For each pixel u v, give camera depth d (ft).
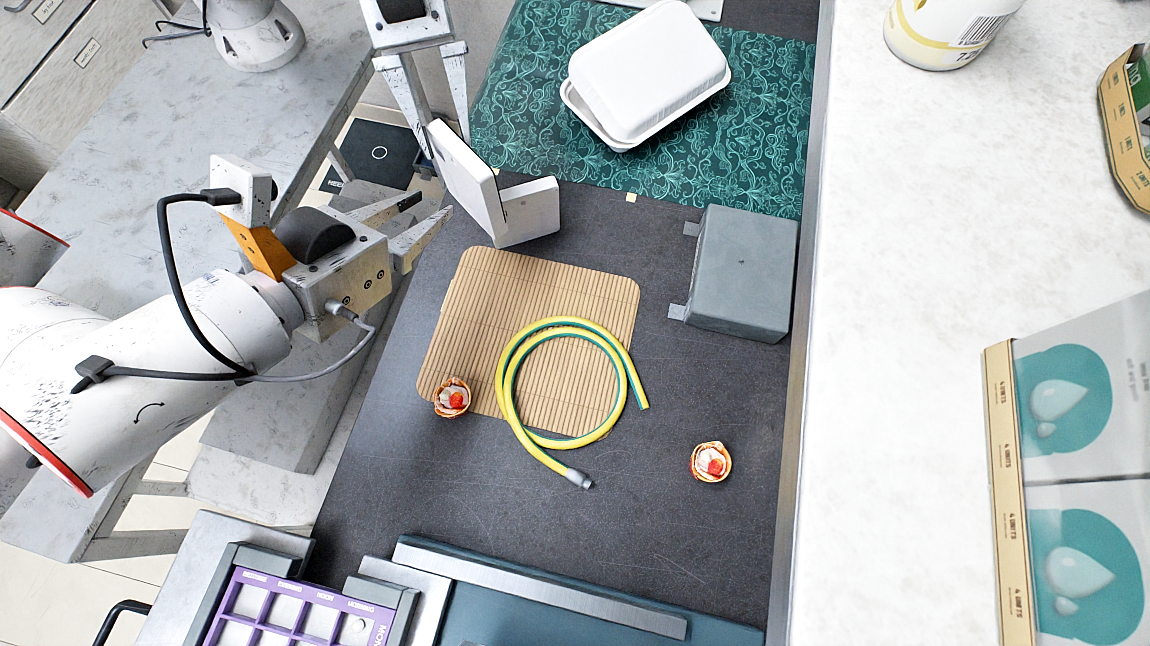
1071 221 0.794
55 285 2.439
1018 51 0.927
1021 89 0.893
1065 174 0.827
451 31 1.496
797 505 0.647
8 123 4.271
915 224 0.790
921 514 0.635
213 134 2.777
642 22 2.437
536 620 1.760
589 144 2.629
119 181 2.660
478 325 2.252
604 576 1.900
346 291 1.330
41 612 4.408
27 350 0.971
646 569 1.910
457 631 1.746
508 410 2.038
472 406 2.120
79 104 4.669
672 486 2.019
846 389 0.693
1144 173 0.763
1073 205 0.805
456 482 2.018
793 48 2.891
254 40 2.806
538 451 2.004
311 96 2.880
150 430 0.980
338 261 1.274
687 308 2.204
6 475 1.064
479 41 4.948
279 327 1.169
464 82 1.623
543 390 2.147
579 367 2.186
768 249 2.229
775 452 2.071
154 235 2.543
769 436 2.094
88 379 0.902
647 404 2.102
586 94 2.390
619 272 2.365
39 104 4.367
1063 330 0.588
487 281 2.332
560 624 1.756
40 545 2.024
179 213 2.591
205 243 2.529
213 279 1.127
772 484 2.025
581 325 2.224
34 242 1.937
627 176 2.558
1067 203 0.807
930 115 0.870
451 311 2.276
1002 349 0.669
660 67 2.426
